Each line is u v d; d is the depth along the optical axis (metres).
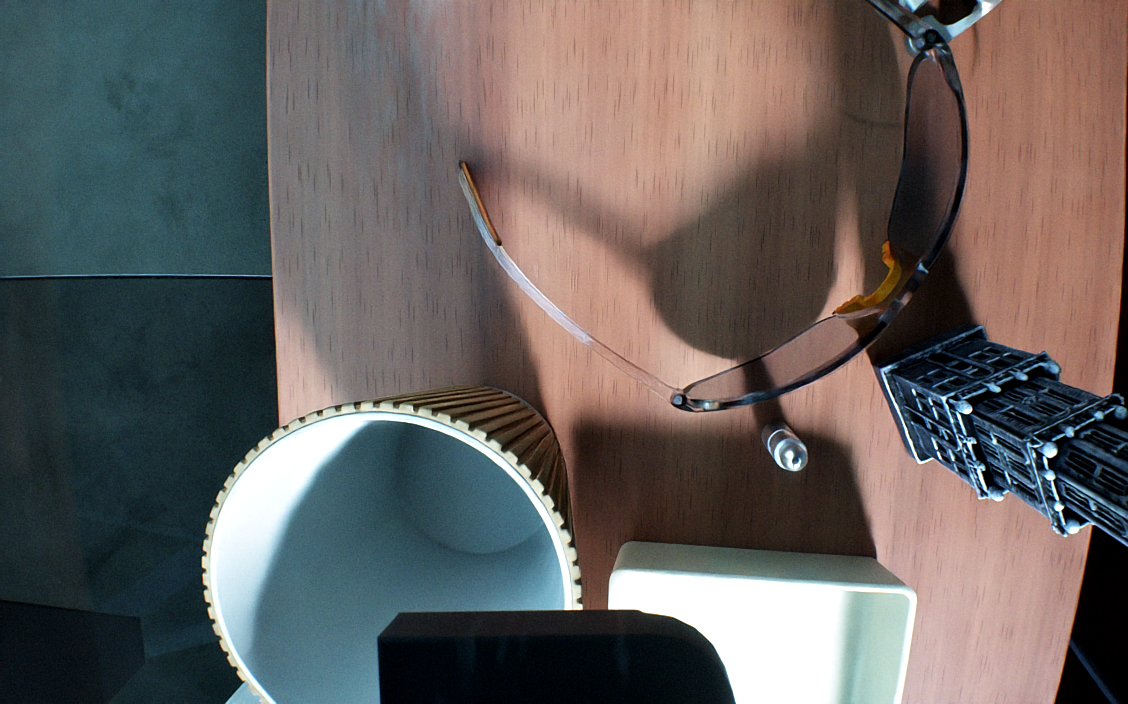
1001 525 0.286
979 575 0.290
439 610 0.264
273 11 0.281
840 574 0.268
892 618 0.271
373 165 0.286
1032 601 0.289
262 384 1.436
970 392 0.218
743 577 0.262
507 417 0.225
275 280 0.296
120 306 1.438
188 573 1.511
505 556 0.295
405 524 0.298
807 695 0.299
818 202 0.274
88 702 0.121
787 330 0.282
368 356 0.298
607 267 0.284
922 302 0.276
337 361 0.299
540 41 0.274
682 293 0.283
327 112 0.285
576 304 0.287
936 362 0.257
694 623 0.298
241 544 0.205
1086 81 0.258
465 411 0.198
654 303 0.285
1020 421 0.195
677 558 0.278
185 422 1.461
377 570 0.268
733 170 0.275
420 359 0.296
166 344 1.441
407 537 0.294
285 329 0.299
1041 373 0.217
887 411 0.283
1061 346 0.274
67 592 1.552
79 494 1.509
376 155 0.285
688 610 0.298
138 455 1.482
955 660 0.296
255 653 0.204
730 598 0.296
